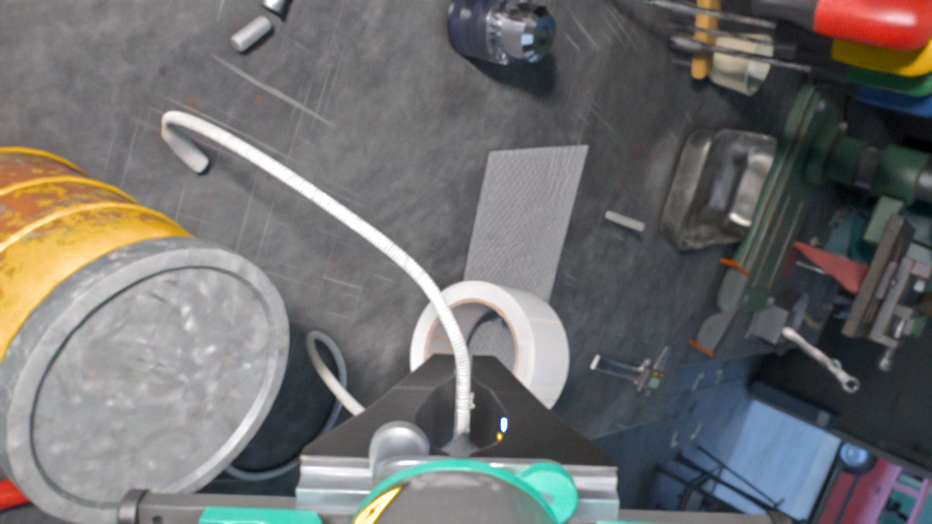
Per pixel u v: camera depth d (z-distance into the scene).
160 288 0.243
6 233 0.254
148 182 0.365
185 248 0.244
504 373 0.278
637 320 0.928
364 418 0.242
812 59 0.566
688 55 0.728
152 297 0.242
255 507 0.209
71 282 0.226
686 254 0.979
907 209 1.649
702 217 0.970
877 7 0.430
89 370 0.234
